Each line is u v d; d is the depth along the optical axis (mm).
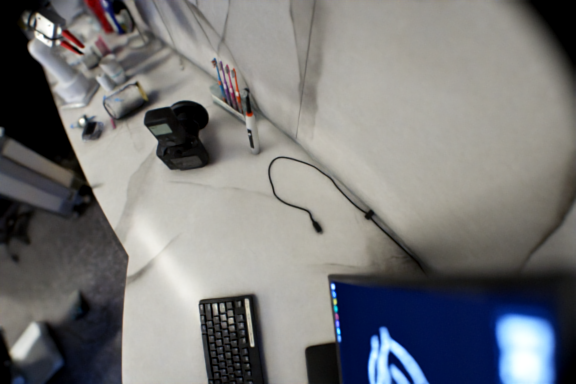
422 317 123
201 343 461
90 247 1433
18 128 1109
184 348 455
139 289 489
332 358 449
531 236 221
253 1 307
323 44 293
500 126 182
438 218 374
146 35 792
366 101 322
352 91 328
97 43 655
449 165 280
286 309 490
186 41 613
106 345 1237
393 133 328
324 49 300
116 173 577
